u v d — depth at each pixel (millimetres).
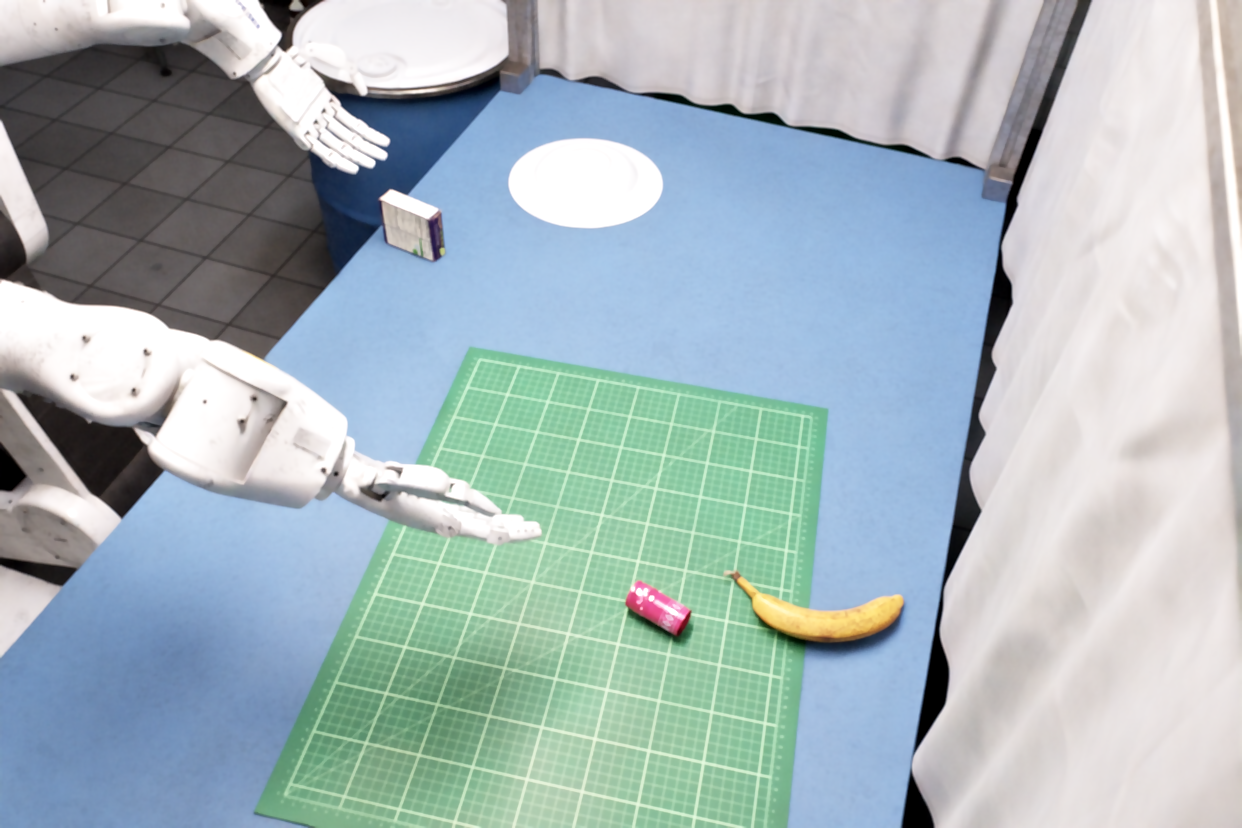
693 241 1438
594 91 1711
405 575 1036
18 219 1206
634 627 1004
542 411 1199
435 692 949
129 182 2849
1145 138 787
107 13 1085
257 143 3004
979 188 1553
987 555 892
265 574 1035
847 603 1035
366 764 900
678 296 1355
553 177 1481
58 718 922
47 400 763
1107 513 591
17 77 3214
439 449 1154
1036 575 682
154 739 912
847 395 1238
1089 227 899
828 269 1405
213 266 2611
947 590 1033
